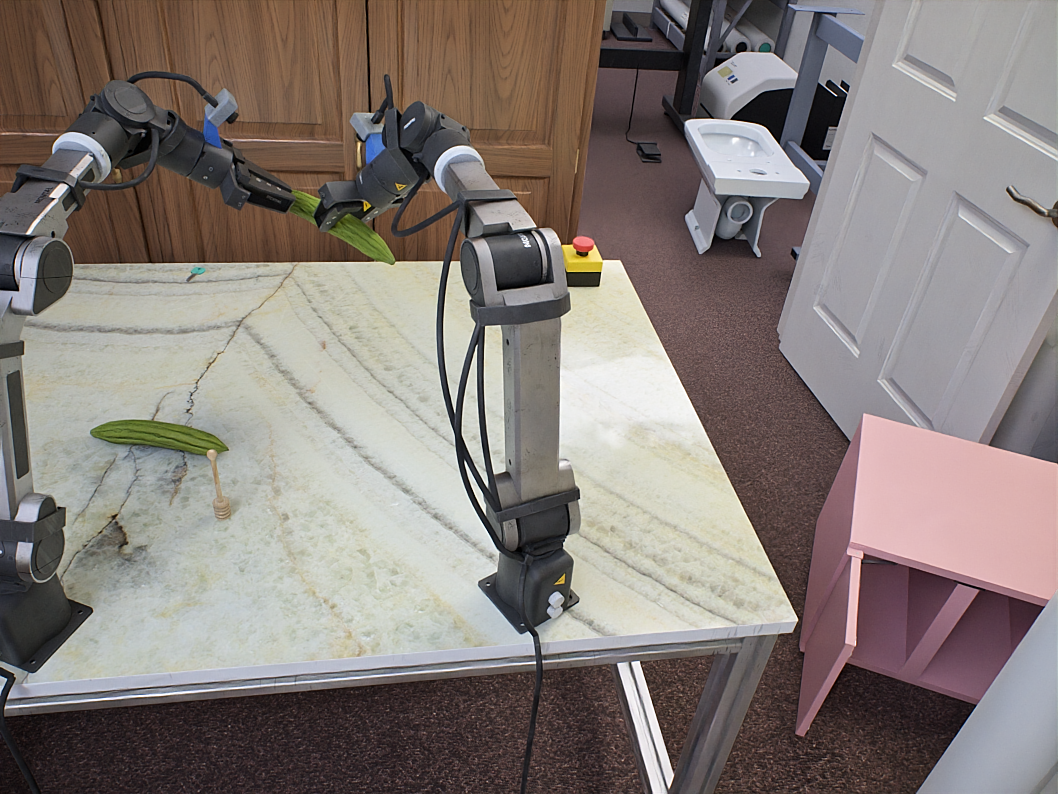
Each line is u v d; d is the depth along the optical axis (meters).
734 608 1.032
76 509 1.077
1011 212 1.910
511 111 1.736
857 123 2.443
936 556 1.684
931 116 2.142
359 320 1.474
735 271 3.424
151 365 1.327
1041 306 1.845
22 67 1.575
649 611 1.019
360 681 0.981
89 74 1.596
